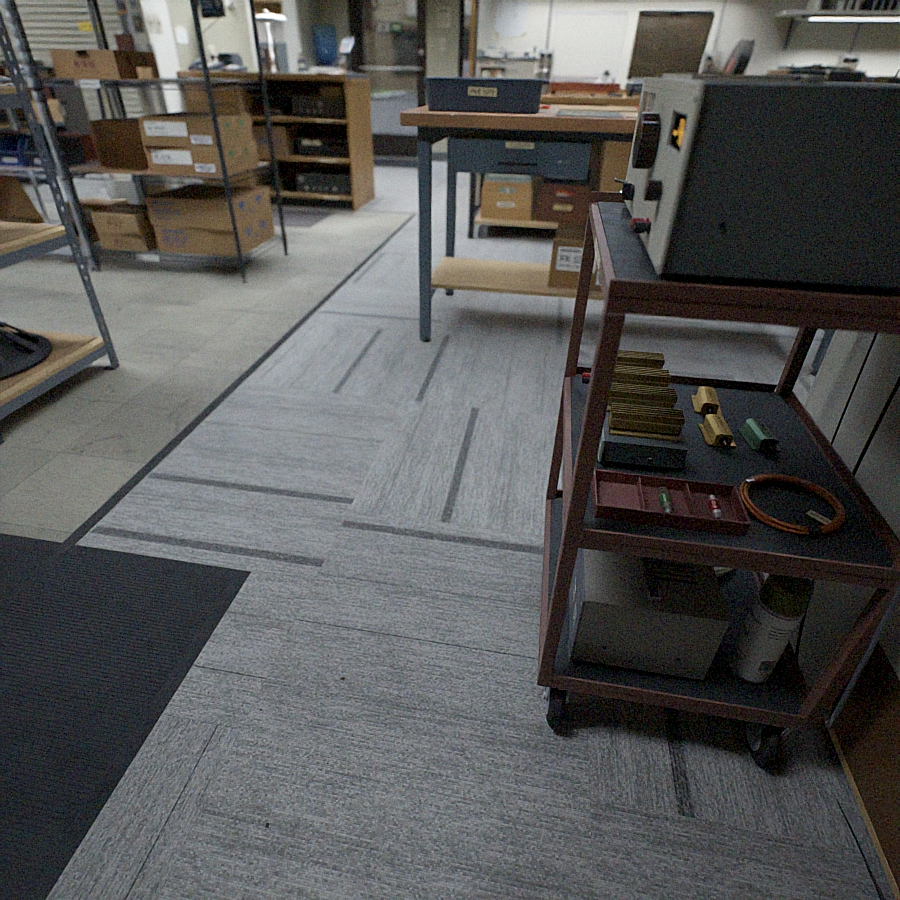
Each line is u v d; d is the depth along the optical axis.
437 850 0.849
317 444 1.755
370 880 0.816
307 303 2.796
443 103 1.951
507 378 2.150
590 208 0.948
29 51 2.604
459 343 2.417
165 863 0.829
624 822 0.884
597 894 0.806
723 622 0.835
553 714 0.959
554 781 0.934
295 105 4.363
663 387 0.922
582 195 3.702
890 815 0.805
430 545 1.391
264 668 1.100
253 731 0.996
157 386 2.054
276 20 4.173
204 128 2.697
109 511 1.478
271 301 2.812
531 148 1.942
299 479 1.605
